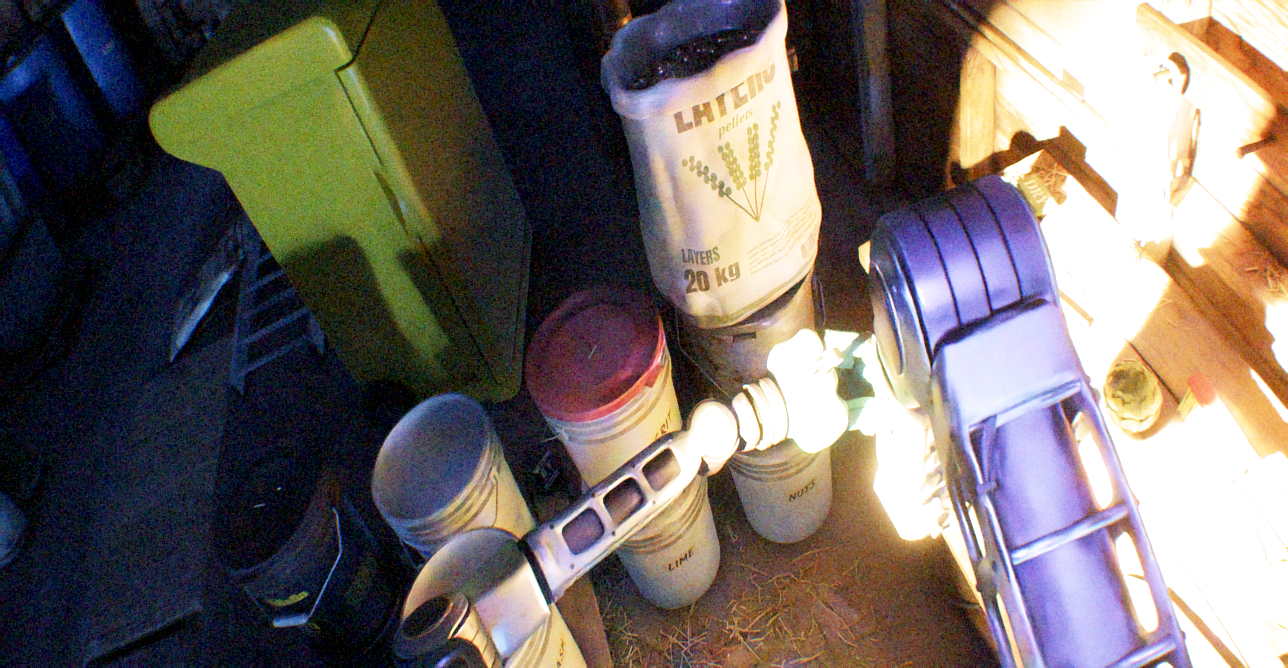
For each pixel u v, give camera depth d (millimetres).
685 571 1921
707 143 1305
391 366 2583
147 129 5903
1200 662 905
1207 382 1090
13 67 4379
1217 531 1003
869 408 1134
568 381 1570
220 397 3170
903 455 755
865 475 2118
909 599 1864
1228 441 1023
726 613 1983
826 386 1088
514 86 4143
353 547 1692
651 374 1534
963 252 442
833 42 2914
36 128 4538
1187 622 930
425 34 2435
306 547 1551
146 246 4432
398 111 2119
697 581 1979
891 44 2410
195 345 3518
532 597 912
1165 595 356
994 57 1686
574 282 2975
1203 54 1029
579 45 1882
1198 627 934
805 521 1998
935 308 440
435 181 2296
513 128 3855
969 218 451
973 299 437
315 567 1573
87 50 5006
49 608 2672
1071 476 403
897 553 1949
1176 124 1212
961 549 1675
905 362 471
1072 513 393
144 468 3027
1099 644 364
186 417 3158
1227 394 1127
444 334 2514
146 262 4288
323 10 1838
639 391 1519
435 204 2263
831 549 2011
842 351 1137
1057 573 385
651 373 1534
